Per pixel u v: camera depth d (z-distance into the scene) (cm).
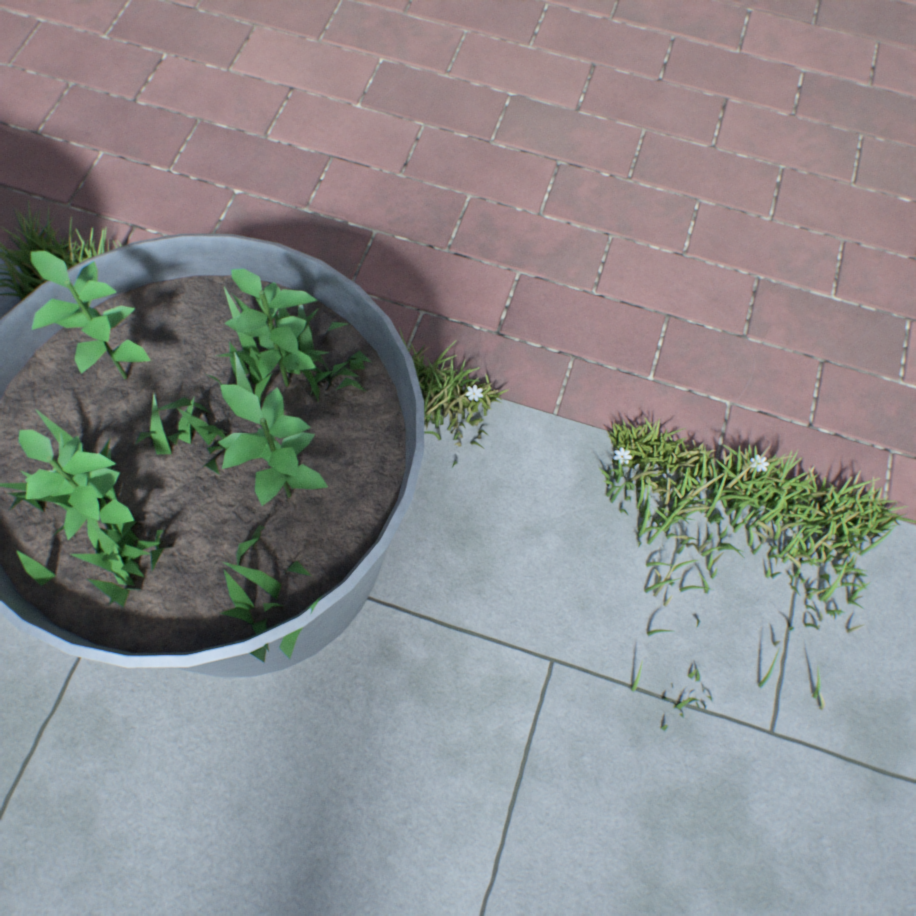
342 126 130.1
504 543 104.2
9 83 131.4
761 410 113.1
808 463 110.0
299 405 81.3
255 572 71.2
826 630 101.2
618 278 120.5
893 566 104.6
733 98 135.0
